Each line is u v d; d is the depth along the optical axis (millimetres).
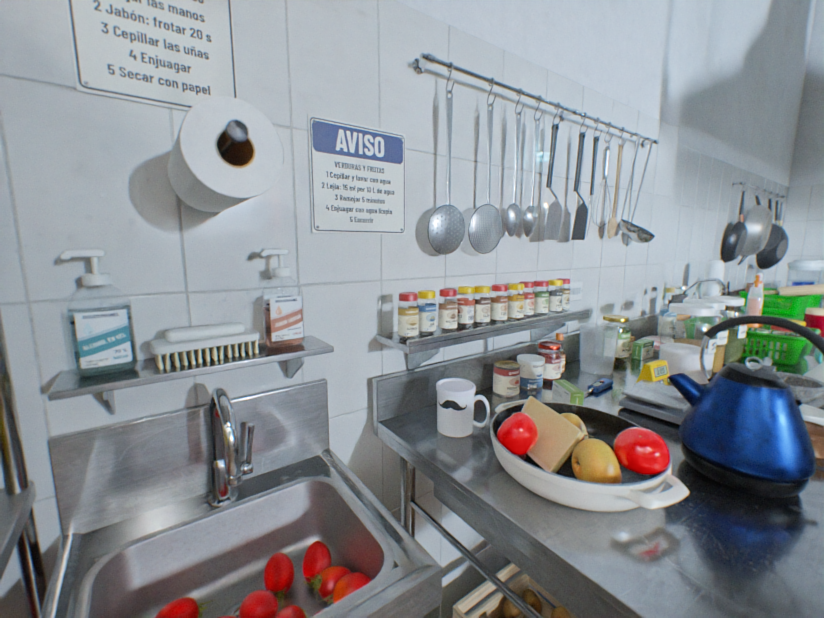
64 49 529
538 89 1115
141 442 627
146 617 585
